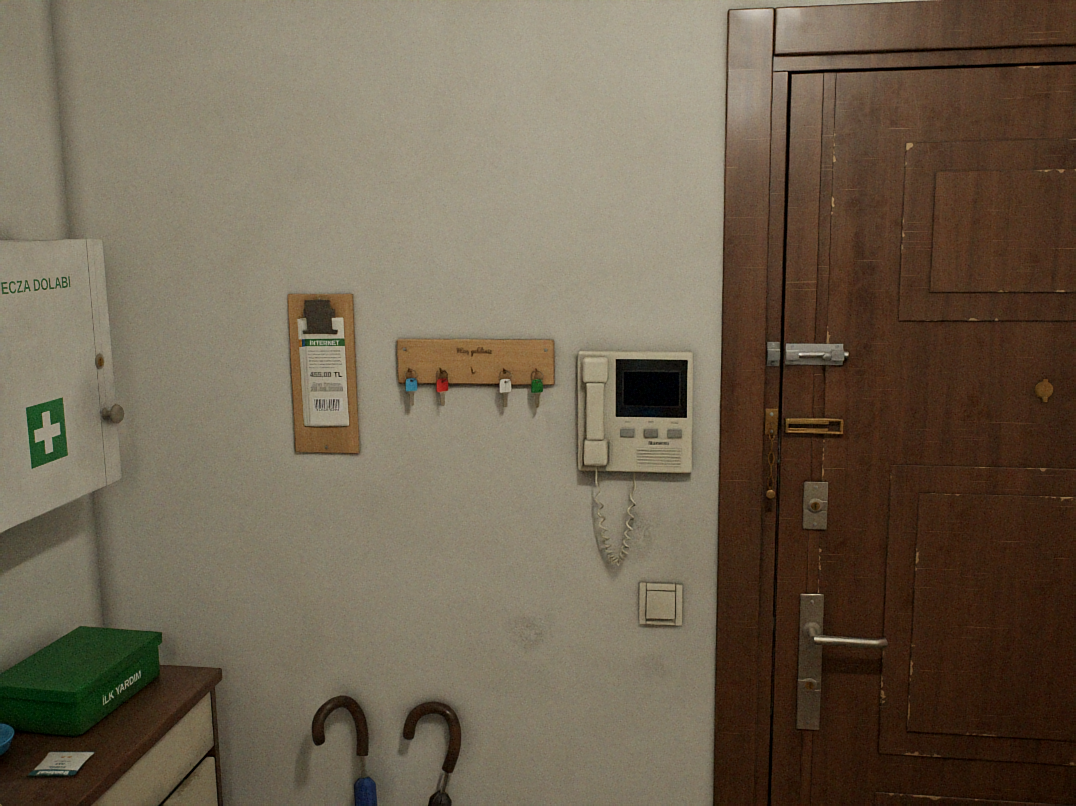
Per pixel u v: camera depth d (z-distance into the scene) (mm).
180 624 2174
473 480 2022
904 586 1926
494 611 2061
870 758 1996
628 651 2032
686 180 1865
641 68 1845
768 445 1923
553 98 1877
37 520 1976
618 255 1906
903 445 1887
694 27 1820
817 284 1863
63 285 1760
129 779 1741
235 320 2042
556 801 2110
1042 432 1847
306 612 2124
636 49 1841
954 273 1817
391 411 2024
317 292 2006
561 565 2024
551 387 1967
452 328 1977
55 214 2018
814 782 2021
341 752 2166
